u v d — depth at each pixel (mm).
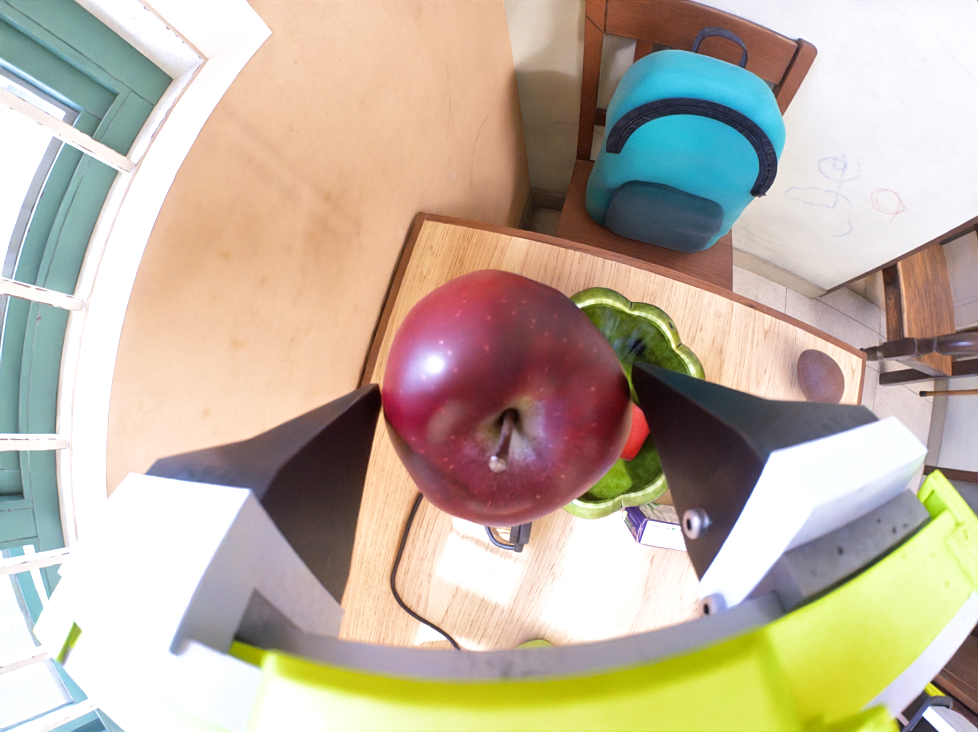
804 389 311
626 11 339
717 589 50
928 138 190
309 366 335
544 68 569
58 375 158
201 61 152
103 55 85
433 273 422
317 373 352
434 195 483
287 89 183
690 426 66
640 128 390
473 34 385
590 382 85
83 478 138
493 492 89
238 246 208
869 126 290
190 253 170
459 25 342
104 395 133
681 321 369
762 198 683
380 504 409
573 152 838
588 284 390
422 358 80
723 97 290
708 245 633
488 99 532
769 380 344
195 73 153
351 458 80
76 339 145
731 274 646
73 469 143
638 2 314
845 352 322
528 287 89
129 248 139
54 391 155
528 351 81
